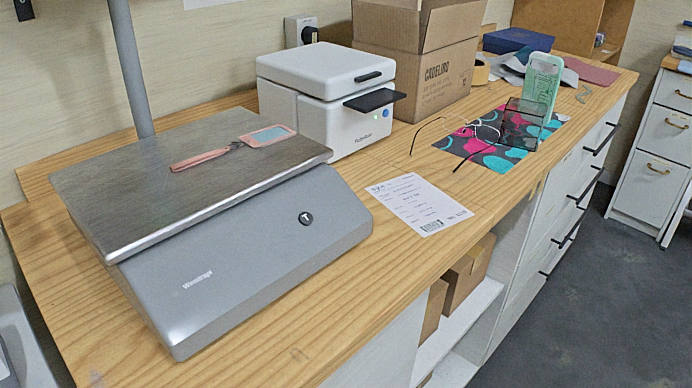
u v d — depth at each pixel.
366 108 0.680
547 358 1.418
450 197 0.677
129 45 0.551
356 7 0.860
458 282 0.926
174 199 0.477
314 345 0.441
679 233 2.010
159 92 0.769
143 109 0.605
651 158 1.837
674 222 1.872
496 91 1.103
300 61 0.742
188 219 0.450
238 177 0.519
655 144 1.800
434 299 0.850
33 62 0.588
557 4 1.568
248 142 0.590
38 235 0.578
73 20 0.607
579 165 1.154
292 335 0.451
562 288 1.702
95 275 0.516
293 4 0.909
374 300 0.495
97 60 0.662
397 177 0.725
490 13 1.577
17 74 0.577
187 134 0.618
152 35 0.714
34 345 0.577
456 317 0.990
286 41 0.930
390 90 0.753
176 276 0.423
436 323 0.933
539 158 0.795
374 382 0.606
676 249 1.903
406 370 0.698
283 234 0.498
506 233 1.014
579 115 0.987
